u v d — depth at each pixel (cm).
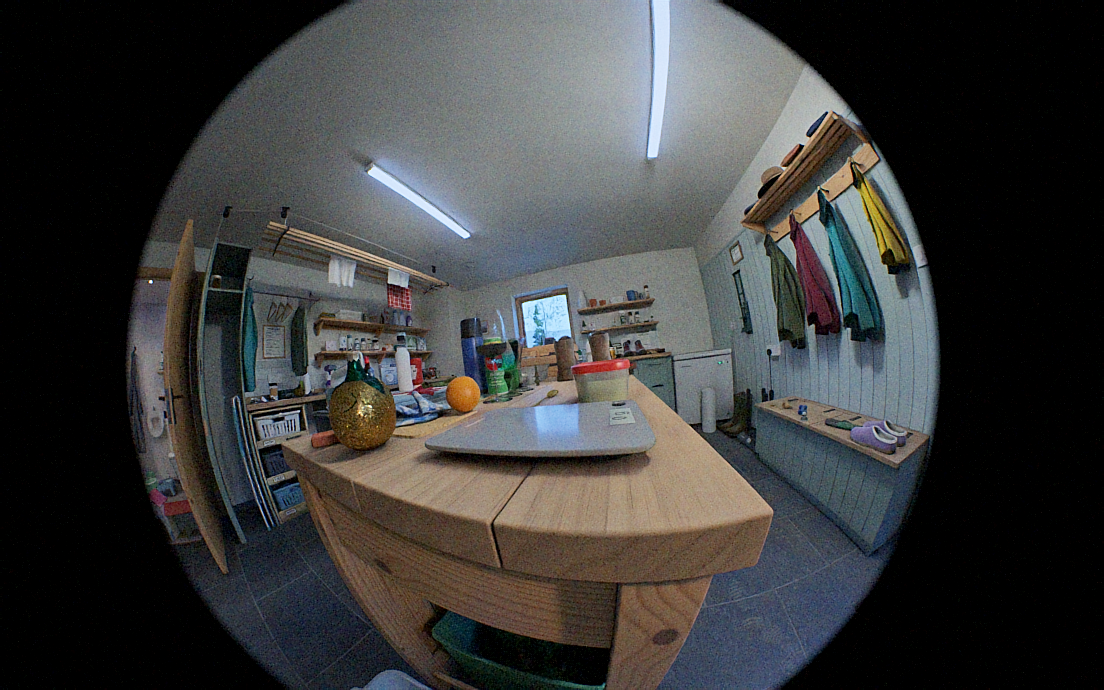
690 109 68.6
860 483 28.8
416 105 65.3
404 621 28.8
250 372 89.2
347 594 55.2
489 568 14.7
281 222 99.6
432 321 345.6
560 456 16.2
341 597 52.3
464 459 20.5
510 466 18.2
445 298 336.1
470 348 75.6
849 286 44.0
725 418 209.6
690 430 18.9
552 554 9.7
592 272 309.8
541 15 27.7
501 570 14.4
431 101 65.6
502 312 356.0
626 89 65.3
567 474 15.6
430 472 17.8
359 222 142.7
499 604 14.8
